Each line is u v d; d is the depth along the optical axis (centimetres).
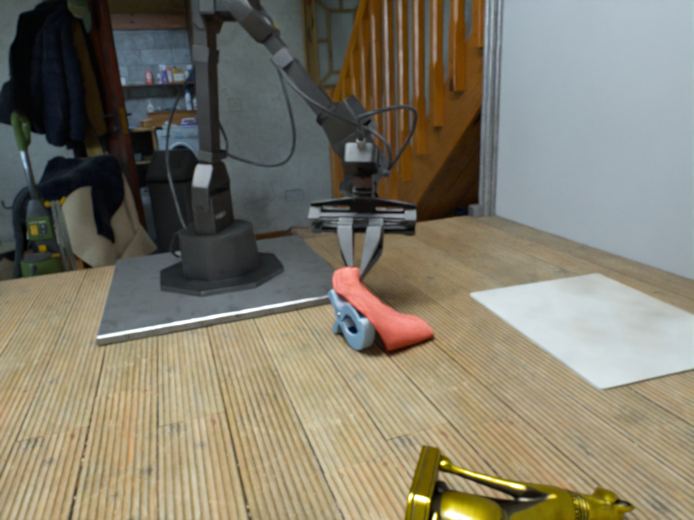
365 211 71.8
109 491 41.0
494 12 109.0
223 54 358.8
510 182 116.6
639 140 83.0
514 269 86.5
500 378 54.3
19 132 214.4
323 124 76.1
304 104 388.2
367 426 47.6
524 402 50.0
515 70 109.1
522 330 64.1
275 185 398.3
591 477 39.9
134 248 299.3
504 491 35.7
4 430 49.6
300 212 411.5
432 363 58.1
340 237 67.8
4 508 39.7
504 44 111.2
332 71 386.0
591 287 76.4
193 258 81.1
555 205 103.9
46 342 68.2
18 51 291.6
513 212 117.2
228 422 49.3
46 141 336.7
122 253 299.6
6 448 46.9
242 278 82.1
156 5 745.9
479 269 87.4
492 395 51.4
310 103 74.7
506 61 111.4
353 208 71.6
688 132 74.9
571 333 62.6
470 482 40.1
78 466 44.1
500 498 36.7
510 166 115.7
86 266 275.7
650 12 77.6
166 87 782.1
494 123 117.0
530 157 108.9
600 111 89.6
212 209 79.7
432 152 195.5
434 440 45.2
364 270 66.4
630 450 42.6
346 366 58.4
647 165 82.3
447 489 37.9
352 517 37.4
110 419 50.6
